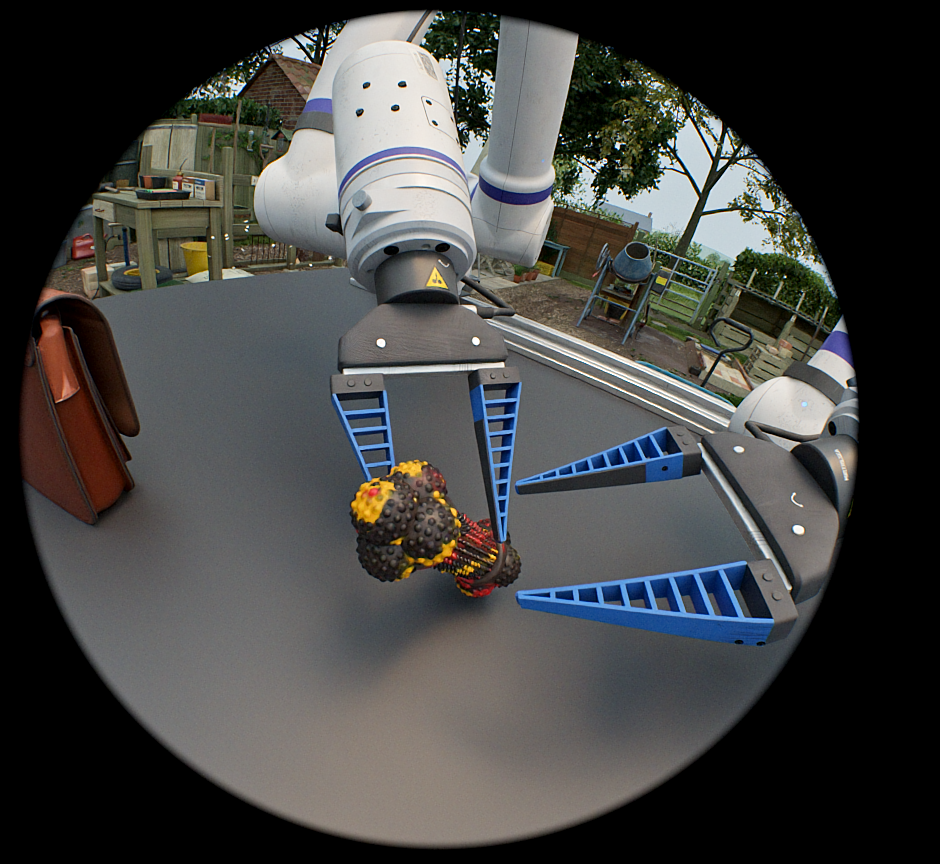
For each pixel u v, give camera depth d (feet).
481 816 0.569
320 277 3.256
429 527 0.524
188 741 0.558
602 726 0.750
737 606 0.443
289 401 1.547
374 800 0.565
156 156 7.512
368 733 0.664
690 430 2.252
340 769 0.599
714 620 0.443
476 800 0.594
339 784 0.576
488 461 0.814
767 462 0.610
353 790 0.573
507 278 20.768
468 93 29.061
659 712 0.790
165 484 1.043
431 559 0.530
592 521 1.336
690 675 0.884
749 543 0.545
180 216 5.441
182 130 7.623
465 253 0.805
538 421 1.886
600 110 25.271
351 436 0.724
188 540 0.916
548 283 22.808
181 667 0.670
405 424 1.595
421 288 0.750
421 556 0.531
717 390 12.384
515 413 0.845
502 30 1.525
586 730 0.739
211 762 0.541
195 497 1.034
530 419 1.885
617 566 1.176
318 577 0.927
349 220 0.779
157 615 0.740
